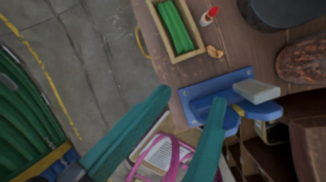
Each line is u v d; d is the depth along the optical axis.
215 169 0.052
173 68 0.238
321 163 0.204
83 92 1.282
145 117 0.091
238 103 0.181
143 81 1.197
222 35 0.214
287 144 0.424
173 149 0.615
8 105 1.104
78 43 1.136
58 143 1.361
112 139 0.072
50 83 1.291
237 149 0.797
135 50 1.124
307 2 0.161
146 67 1.160
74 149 1.543
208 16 0.163
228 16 0.202
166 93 0.115
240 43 0.214
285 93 0.231
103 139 0.072
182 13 0.199
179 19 0.192
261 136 0.447
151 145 1.061
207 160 0.056
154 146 1.068
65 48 1.159
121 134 0.076
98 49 1.142
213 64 0.230
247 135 0.520
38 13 1.079
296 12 0.164
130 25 1.063
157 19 0.185
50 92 1.328
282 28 0.172
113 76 1.206
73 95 1.306
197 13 0.206
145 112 0.091
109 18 1.052
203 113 0.196
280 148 0.418
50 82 1.289
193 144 1.125
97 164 0.058
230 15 0.201
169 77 0.243
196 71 0.236
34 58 1.218
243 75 0.222
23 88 1.218
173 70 0.239
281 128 0.497
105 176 0.062
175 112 0.262
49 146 1.267
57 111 1.398
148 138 1.140
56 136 1.374
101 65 1.184
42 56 1.204
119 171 1.589
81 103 1.324
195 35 0.189
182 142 0.885
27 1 1.060
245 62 0.223
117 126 0.081
